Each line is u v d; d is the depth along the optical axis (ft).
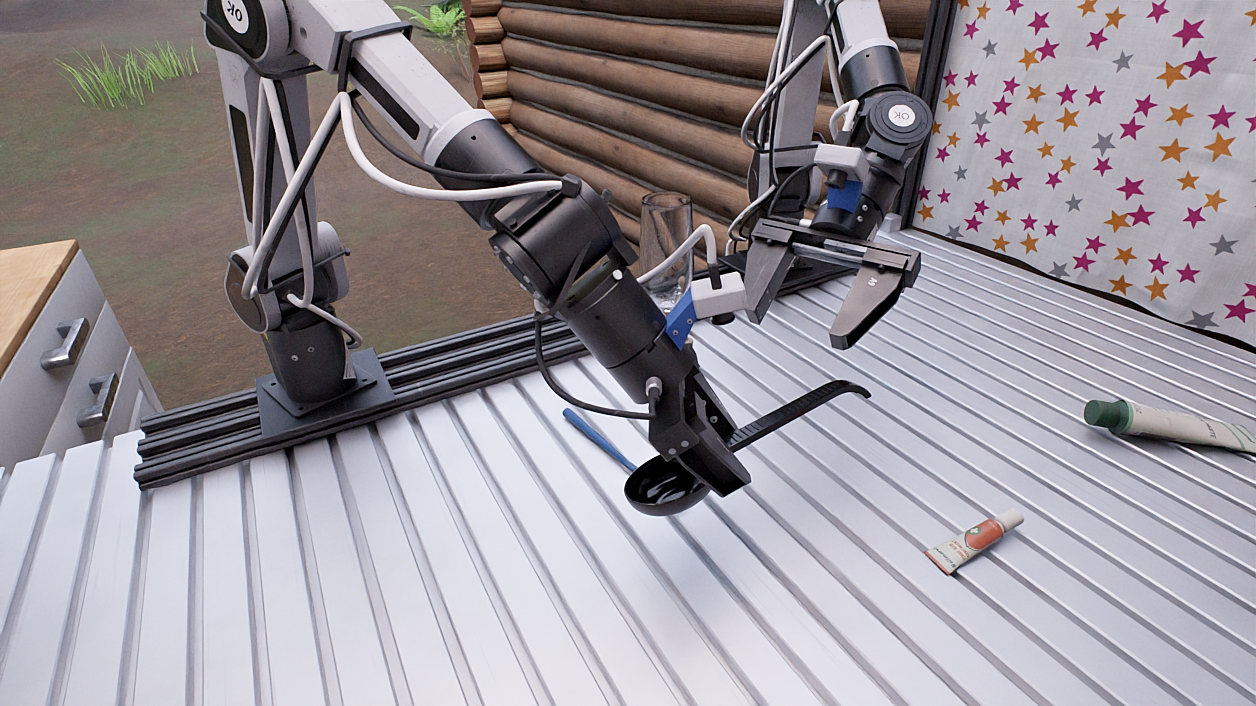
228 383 7.651
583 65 10.947
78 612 1.668
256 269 1.483
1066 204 3.139
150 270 10.570
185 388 7.570
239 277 1.944
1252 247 2.576
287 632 1.566
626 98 10.318
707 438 1.440
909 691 1.422
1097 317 2.895
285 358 2.131
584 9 10.603
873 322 1.769
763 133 2.738
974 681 1.440
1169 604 1.605
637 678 1.455
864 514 1.879
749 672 1.464
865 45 2.022
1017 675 1.458
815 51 2.275
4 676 1.477
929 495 1.943
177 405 7.276
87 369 4.167
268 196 1.607
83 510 1.929
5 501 1.966
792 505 1.913
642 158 10.230
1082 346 2.705
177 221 12.676
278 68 1.626
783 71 2.311
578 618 1.590
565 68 11.514
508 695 1.424
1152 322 2.849
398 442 2.189
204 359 8.130
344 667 1.486
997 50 3.210
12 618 1.641
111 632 1.572
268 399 2.265
